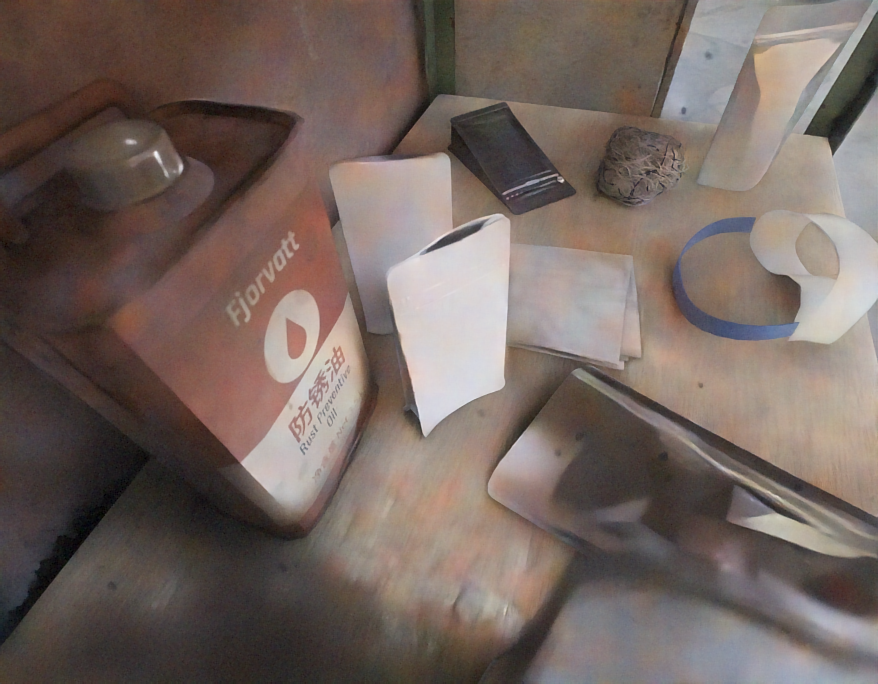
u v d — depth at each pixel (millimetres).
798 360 441
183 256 180
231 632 334
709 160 593
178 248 191
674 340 465
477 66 850
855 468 375
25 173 303
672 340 465
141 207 196
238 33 431
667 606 81
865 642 71
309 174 256
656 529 328
